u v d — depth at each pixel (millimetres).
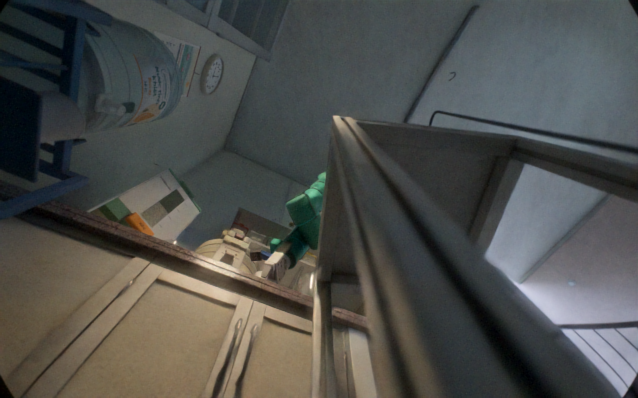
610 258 3016
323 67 2716
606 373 2644
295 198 945
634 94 2827
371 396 609
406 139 493
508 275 3824
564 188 3270
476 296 77
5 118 319
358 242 145
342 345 699
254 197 2330
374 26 2569
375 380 653
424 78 2759
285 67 2716
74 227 628
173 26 1178
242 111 2892
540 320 68
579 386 52
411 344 66
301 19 2545
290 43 2628
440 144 496
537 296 3541
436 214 123
